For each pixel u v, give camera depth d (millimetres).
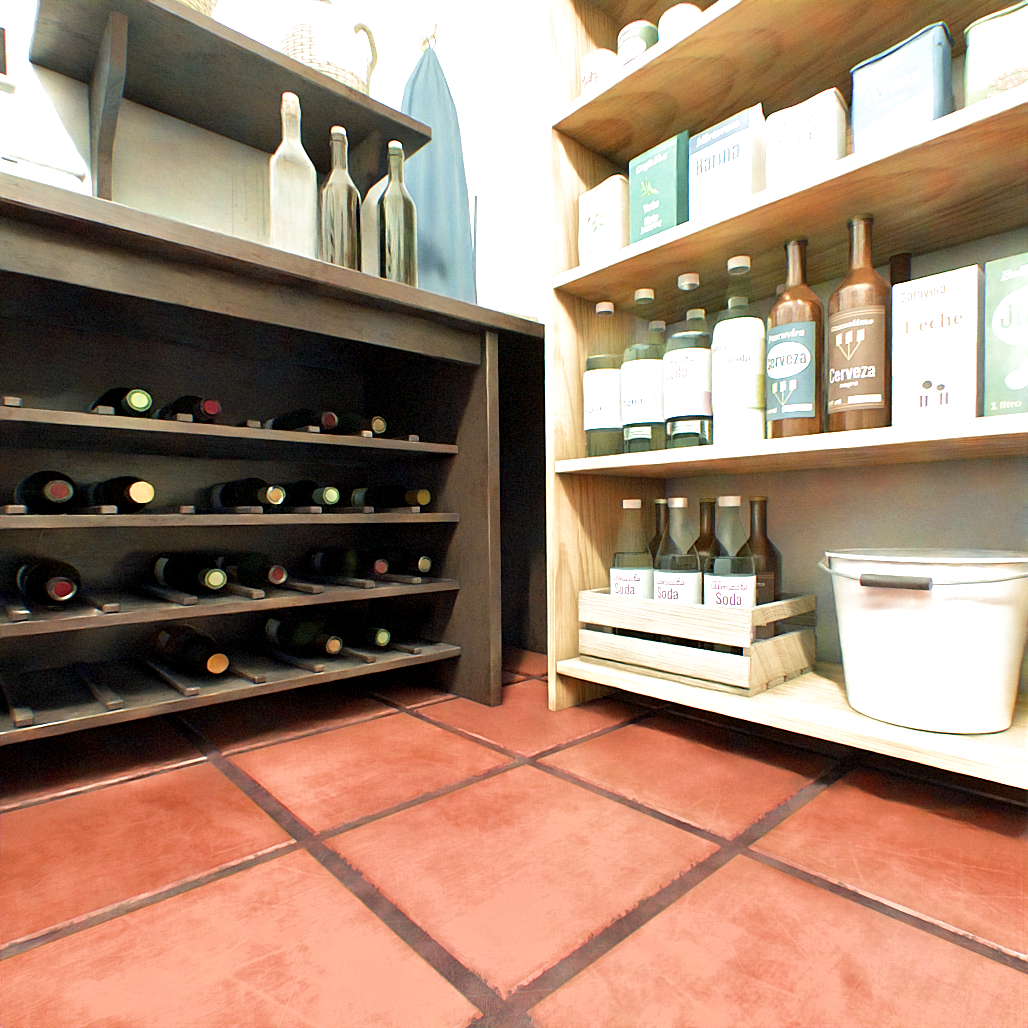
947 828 762
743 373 985
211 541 1374
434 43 1771
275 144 1424
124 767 981
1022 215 936
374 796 870
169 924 599
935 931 581
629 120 1189
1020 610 788
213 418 1138
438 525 1388
